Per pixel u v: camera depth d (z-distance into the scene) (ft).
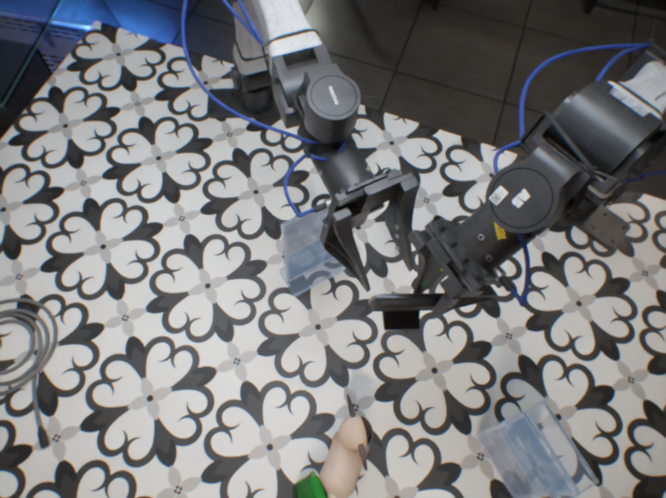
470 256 1.743
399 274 3.228
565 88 7.638
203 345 3.005
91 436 2.783
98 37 3.957
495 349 3.050
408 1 8.284
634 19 8.271
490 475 2.766
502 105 7.469
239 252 3.255
